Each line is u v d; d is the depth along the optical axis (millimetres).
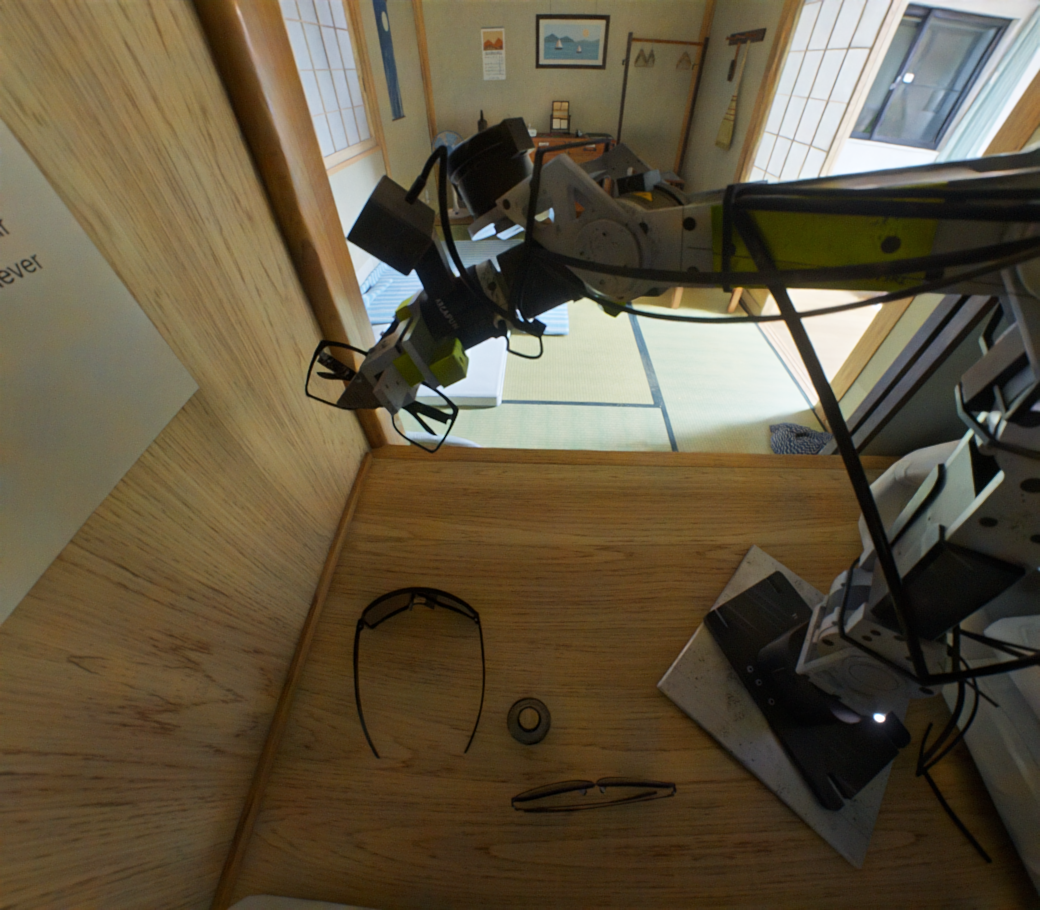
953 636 220
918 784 291
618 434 1672
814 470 559
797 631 324
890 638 211
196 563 258
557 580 455
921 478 367
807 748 307
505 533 499
